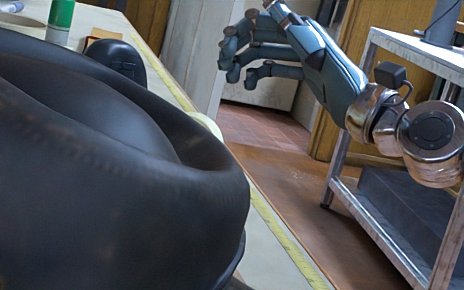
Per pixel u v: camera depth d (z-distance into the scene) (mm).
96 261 266
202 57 3110
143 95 382
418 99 4124
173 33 3578
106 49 840
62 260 262
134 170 269
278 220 630
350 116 791
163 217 275
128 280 272
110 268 268
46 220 259
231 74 873
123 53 854
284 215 3091
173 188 277
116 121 307
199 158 353
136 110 323
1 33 358
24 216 258
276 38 887
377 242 2699
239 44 886
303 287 514
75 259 263
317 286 520
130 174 268
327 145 4063
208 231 291
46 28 947
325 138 4048
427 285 2306
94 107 306
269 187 3405
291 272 533
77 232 262
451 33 2983
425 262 2502
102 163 264
